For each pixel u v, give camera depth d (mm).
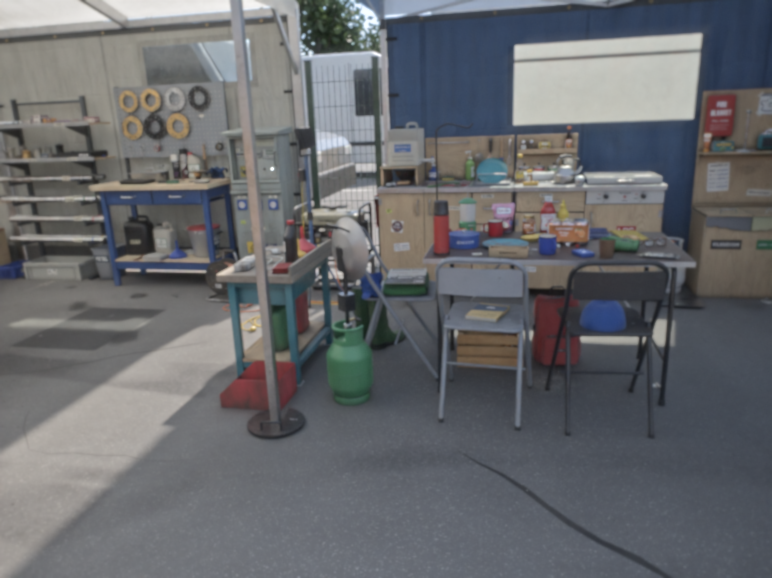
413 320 4226
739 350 3497
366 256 2804
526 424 2774
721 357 3412
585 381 3183
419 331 4009
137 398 3197
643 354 2806
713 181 4561
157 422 2932
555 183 4432
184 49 7891
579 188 4267
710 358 3405
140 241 5447
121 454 2660
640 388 3080
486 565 1925
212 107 5245
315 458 2568
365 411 2957
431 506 2224
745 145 4374
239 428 2843
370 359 3002
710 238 4342
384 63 4910
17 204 5735
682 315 4109
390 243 4693
